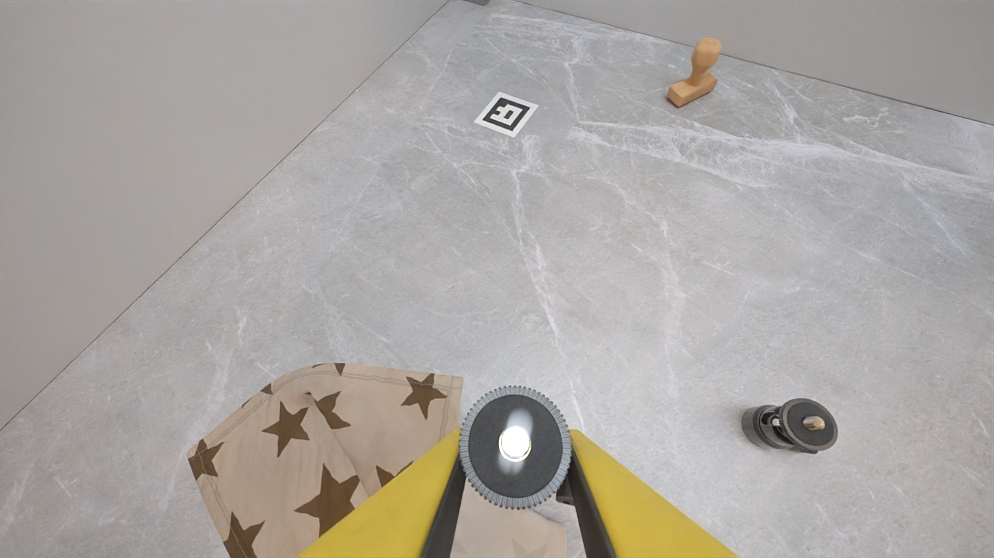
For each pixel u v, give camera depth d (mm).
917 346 281
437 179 405
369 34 465
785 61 406
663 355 300
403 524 68
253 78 378
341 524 68
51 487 312
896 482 248
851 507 245
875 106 379
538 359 310
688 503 256
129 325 371
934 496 243
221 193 404
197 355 348
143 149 331
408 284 354
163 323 367
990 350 275
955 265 303
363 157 432
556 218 366
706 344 300
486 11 525
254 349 344
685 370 293
